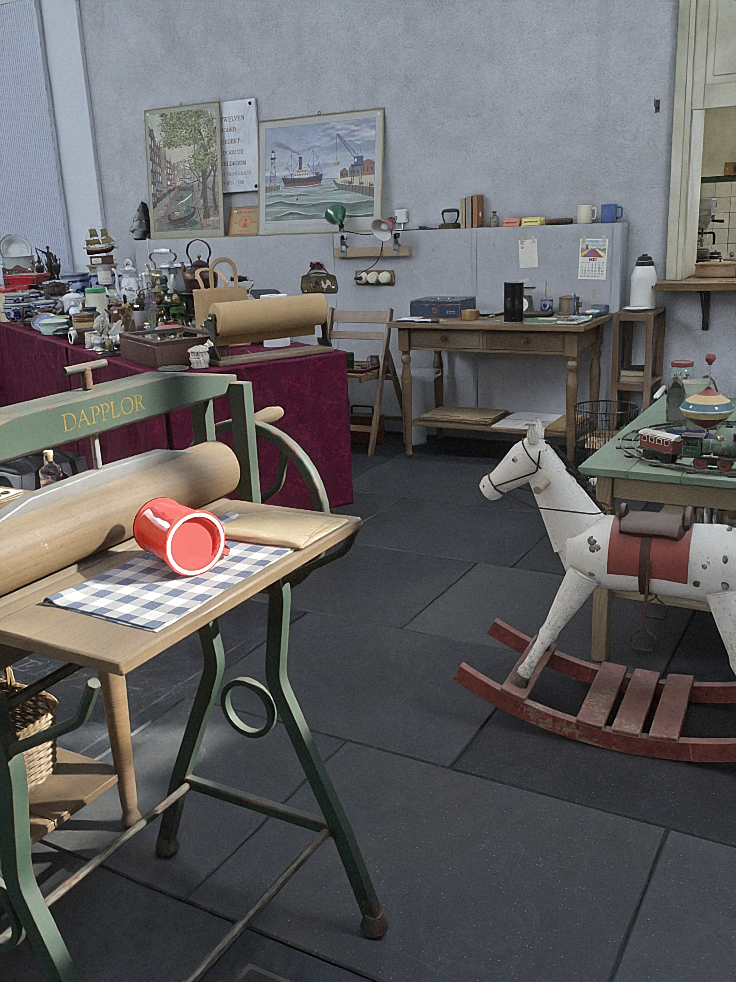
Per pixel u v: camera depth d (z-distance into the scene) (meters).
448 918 1.811
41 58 6.445
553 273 5.048
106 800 2.234
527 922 1.791
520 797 2.170
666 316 4.931
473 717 2.521
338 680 2.756
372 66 5.364
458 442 5.496
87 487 1.353
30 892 1.229
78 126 6.519
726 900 1.823
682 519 2.239
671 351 4.967
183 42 5.949
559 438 5.282
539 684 2.678
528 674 2.428
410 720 2.521
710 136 8.063
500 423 4.992
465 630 3.042
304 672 2.814
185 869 1.983
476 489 4.561
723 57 4.444
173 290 4.979
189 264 5.016
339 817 1.744
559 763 2.294
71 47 6.362
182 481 1.485
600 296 4.956
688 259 4.883
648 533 2.239
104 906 1.886
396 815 2.127
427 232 5.347
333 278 5.729
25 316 5.781
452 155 5.272
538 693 2.629
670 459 2.525
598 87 4.790
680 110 4.584
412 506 4.347
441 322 4.867
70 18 6.299
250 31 5.692
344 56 5.433
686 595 2.259
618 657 2.814
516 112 5.030
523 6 4.864
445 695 2.642
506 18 4.923
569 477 2.344
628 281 4.980
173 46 5.995
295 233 5.808
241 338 3.897
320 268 5.749
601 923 1.780
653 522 2.257
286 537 1.385
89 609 1.188
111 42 6.228
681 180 4.670
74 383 4.660
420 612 3.206
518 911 1.820
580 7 4.729
